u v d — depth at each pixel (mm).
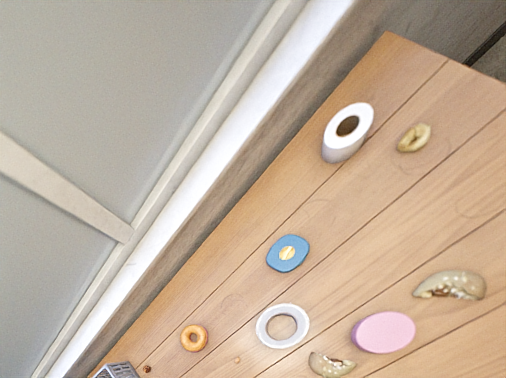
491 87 469
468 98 485
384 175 563
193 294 860
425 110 518
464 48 803
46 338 2637
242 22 1291
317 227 644
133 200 1805
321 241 643
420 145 518
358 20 499
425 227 539
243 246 749
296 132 668
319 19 455
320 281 655
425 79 512
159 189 631
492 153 478
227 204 756
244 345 786
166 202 669
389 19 541
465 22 698
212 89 531
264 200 703
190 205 636
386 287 585
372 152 569
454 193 510
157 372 988
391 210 564
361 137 541
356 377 639
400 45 525
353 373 641
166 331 940
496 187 481
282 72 495
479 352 519
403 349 583
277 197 684
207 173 602
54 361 1045
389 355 598
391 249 572
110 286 824
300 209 659
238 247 758
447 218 520
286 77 493
